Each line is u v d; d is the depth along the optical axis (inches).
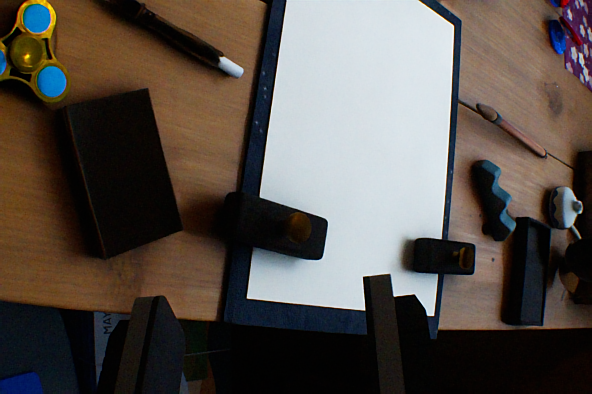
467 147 26.02
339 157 20.04
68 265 13.61
